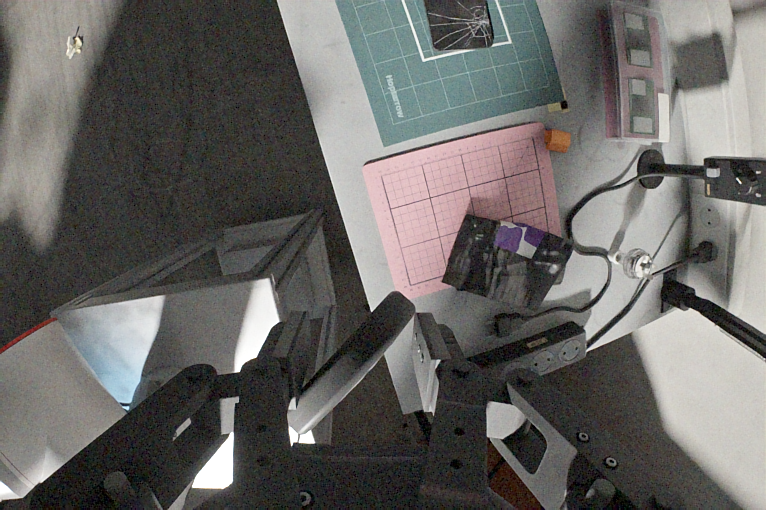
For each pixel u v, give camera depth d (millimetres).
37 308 1202
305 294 956
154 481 63
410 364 449
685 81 330
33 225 1099
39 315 1212
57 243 1126
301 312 130
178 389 80
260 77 1009
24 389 194
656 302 444
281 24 962
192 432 88
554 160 380
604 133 370
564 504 55
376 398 1361
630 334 703
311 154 1088
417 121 361
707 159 262
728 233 333
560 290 428
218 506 50
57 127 1000
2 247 1115
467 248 390
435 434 63
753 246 333
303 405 113
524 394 80
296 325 120
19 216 1083
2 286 1166
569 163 381
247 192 1114
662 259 423
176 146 1057
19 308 1199
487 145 370
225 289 372
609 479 51
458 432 65
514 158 375
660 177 381
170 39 950
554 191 387
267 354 108
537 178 382
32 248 1125
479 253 390
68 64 935
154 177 1082
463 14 319
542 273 404
